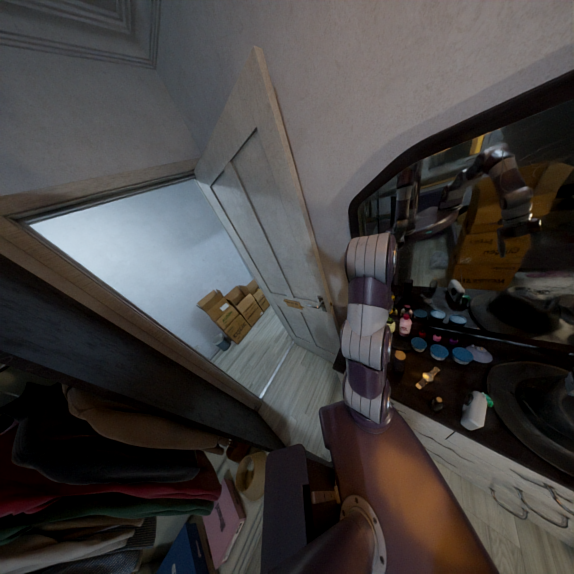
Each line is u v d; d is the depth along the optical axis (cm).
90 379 37.7
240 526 99.5
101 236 158.0
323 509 24.8
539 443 45.2
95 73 65.7
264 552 19.8
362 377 29.4
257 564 93.4
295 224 73.2
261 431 112.9
